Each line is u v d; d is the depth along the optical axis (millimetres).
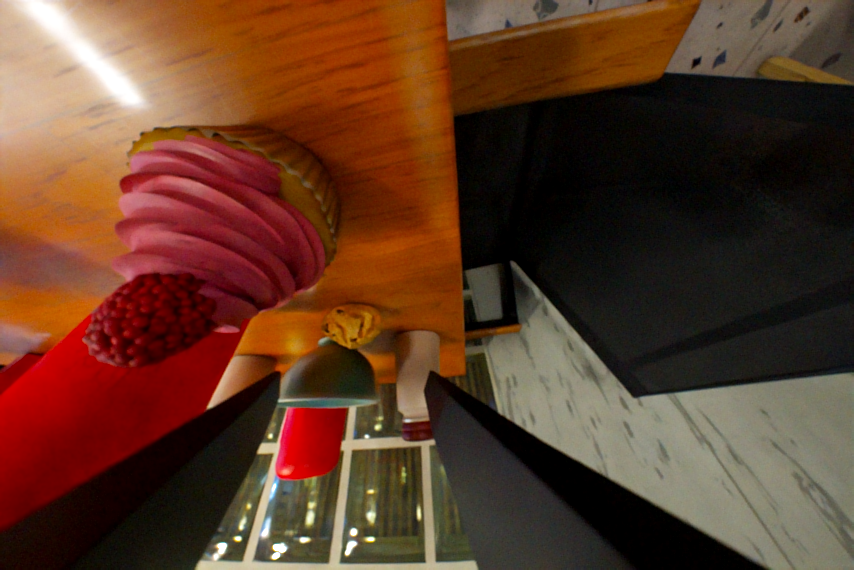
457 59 120
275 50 55
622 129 245
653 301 290
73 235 96
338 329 157
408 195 97
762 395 389
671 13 107
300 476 262
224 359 125
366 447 460
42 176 73
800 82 136
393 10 51
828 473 311
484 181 425
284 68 58
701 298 233
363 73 61
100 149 68
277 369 346
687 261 235
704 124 179
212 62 55
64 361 79
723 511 310
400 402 201
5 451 61
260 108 65
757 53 558
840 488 299
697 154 192
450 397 54
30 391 71
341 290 158
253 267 51
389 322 214
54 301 140
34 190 77
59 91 55
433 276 153
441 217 110
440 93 66
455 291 173
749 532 292
